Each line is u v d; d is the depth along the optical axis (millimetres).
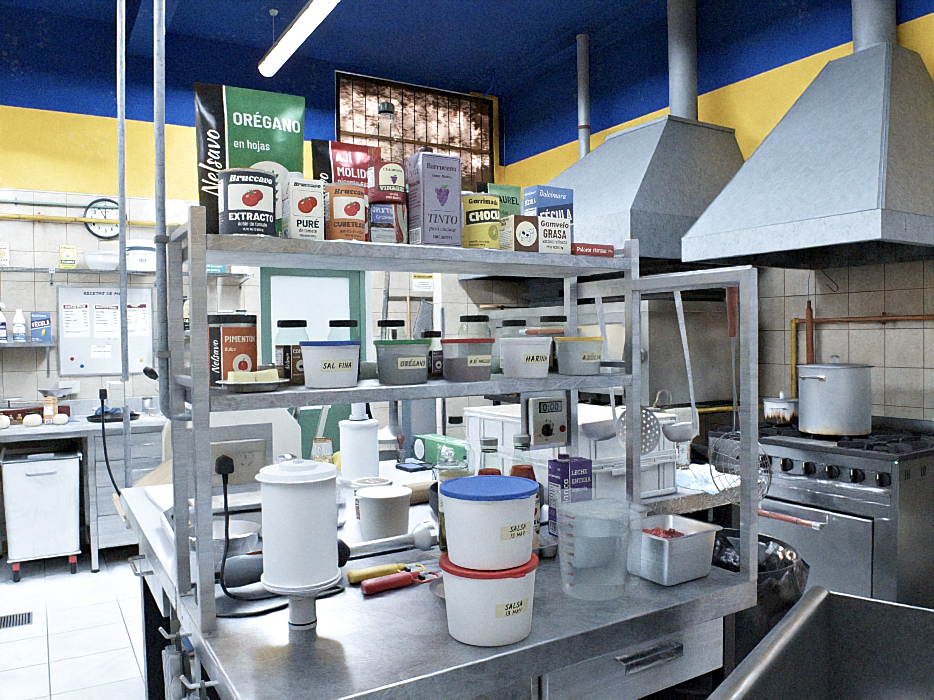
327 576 1200
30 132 4697
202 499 1195
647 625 1276
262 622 1250
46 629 3434
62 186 4803
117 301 4982
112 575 4249
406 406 3024
